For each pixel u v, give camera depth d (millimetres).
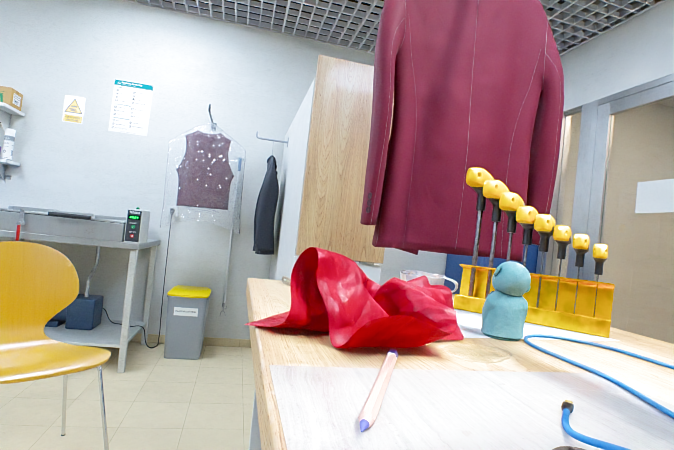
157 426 1953
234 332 3412
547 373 411
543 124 989
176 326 2929
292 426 242
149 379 2511
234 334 3412
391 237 895
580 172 2969
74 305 2760
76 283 1763
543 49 989
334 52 3586
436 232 942
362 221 901
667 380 428
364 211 893
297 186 2258
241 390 2516
